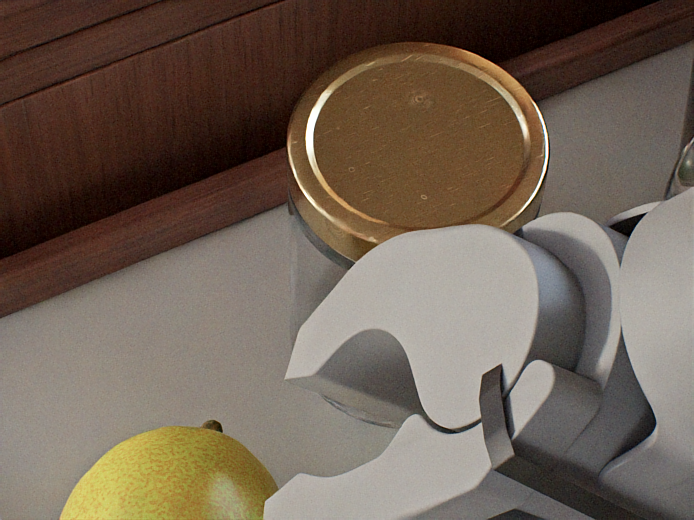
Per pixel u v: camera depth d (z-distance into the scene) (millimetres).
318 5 673
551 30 755
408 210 563
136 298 674
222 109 692
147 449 564
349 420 647
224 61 671
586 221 407
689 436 373
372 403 488
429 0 702
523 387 383
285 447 641
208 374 657
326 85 588
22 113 640
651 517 401
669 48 742
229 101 691
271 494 568
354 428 646
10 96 631
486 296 406
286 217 695
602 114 726
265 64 684
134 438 575
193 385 654
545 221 420
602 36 719
